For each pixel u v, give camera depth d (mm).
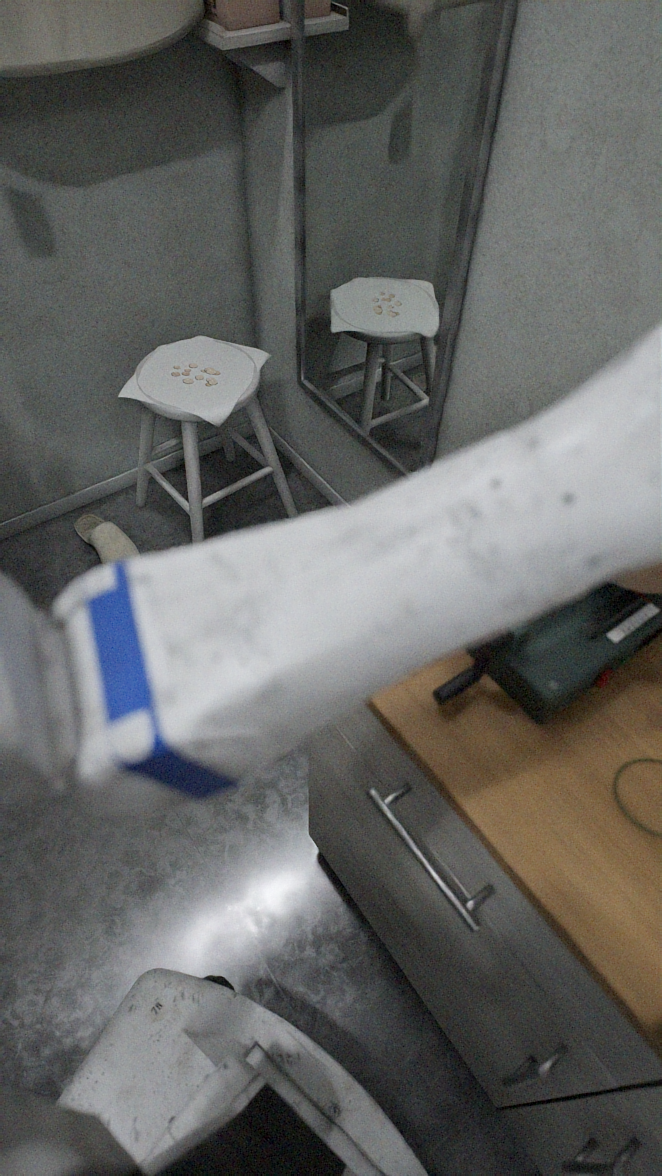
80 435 1814
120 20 1114
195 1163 488
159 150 1472
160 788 301
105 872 1352
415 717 690
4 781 249
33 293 1510
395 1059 1178
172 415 1539
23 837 1388
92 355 1687
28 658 281
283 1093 902
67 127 1345
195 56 1396
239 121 1531
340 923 1308
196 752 281
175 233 1611
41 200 1401
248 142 1543
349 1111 875
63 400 1720
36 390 1660
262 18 1241
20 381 1622
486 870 680
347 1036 1197
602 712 700
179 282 1697
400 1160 846
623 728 689
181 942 1279
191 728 270
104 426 1840
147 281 1647
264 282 1763
